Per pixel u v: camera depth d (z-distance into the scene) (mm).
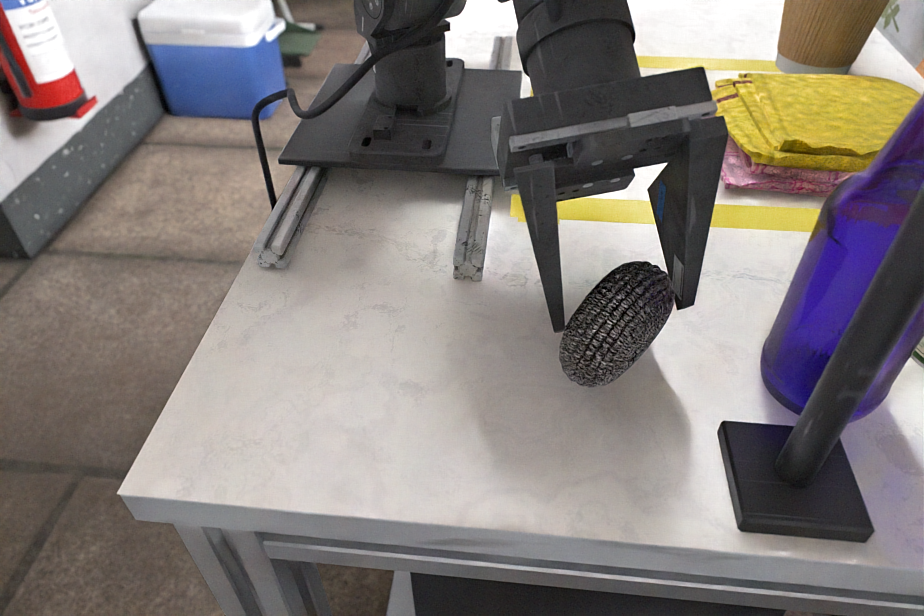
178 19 2079
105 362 1463
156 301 1610
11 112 1629
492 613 650
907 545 317
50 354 1481
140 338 1517
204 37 2106
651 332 360
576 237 497
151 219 1861
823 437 301
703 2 872
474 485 342
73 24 1842
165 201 1927
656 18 830
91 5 1913
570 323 355
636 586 368
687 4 867
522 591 612
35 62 1509
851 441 361
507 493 338
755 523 315
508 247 488
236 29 2081
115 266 1708
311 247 489
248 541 380
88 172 1940
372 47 527
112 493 1224
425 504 334
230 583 421
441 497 336
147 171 2049
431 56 537
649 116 313
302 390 388
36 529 1172
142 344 1503
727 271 467
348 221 513
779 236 497
